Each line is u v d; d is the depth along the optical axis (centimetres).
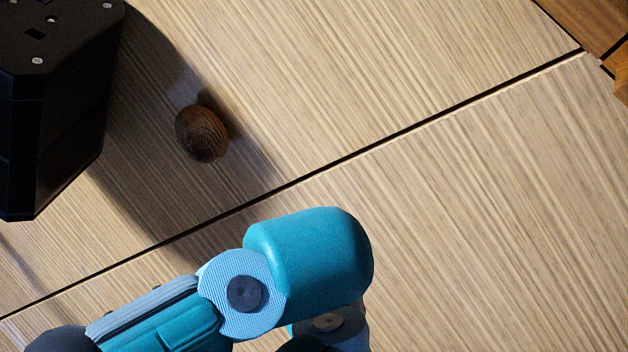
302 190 33.7
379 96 29.8
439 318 34.8
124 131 35.8
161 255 39.5
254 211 35.4
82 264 42.5
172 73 32.9
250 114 32.5
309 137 32.0
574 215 29.3
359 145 31.3
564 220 29.6
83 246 41.6
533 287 31.9
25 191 30.4
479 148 29.4
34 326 48.2
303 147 32.4
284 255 14.9
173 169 35.9
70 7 30.1
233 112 32.8
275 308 14.8
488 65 27.4
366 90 29.8
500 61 27.1
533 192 29.5
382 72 29.2
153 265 40.2
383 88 29.5
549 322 32.6
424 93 29.0
